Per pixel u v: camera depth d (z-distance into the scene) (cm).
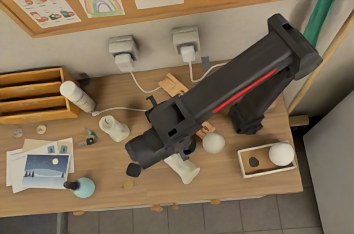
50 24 68.8
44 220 171.7
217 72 47.7
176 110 49.5
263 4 69.6
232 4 66.1
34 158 90.9
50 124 94.7
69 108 88.3
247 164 79.2
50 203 86.7
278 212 156.2
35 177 88.9
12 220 174.3
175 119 48.5
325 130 129.1
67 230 168.2
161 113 49.2
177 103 48.6
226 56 91.6
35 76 88.8
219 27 76.9
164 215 163.9
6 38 74.6
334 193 127.2
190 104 48.3
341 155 115.9
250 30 79.3
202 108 47.4
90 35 76.1
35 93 91.9
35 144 92.8
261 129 84.6
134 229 163.8
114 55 77.5
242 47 87.2
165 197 82.5
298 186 78.5
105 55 85.8
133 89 94.4
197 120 48.4
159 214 164.4
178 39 74.2
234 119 74.2
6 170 91.9
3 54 81.4
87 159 89.3
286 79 55.1
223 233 156.8
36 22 67.7
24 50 80.3
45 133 94.0
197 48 77.3
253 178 80.8
